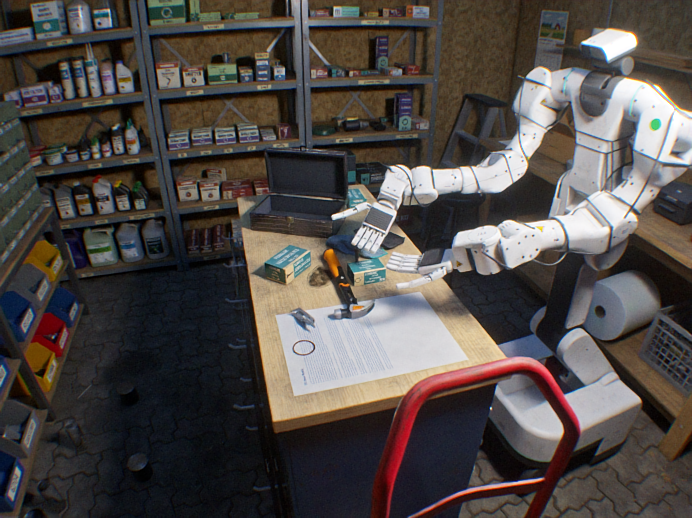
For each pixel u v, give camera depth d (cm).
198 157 319.5
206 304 278.4
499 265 105.5
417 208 394.1
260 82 264.0
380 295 127.9
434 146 368.2
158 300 281.0
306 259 138.1
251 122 299.2
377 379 99.5
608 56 101.5
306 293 128.6
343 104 329.8
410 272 114.1
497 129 376.0
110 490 165.9
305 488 106.8
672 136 91.4
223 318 266.1
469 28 324.9
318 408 92.3
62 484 165.9
